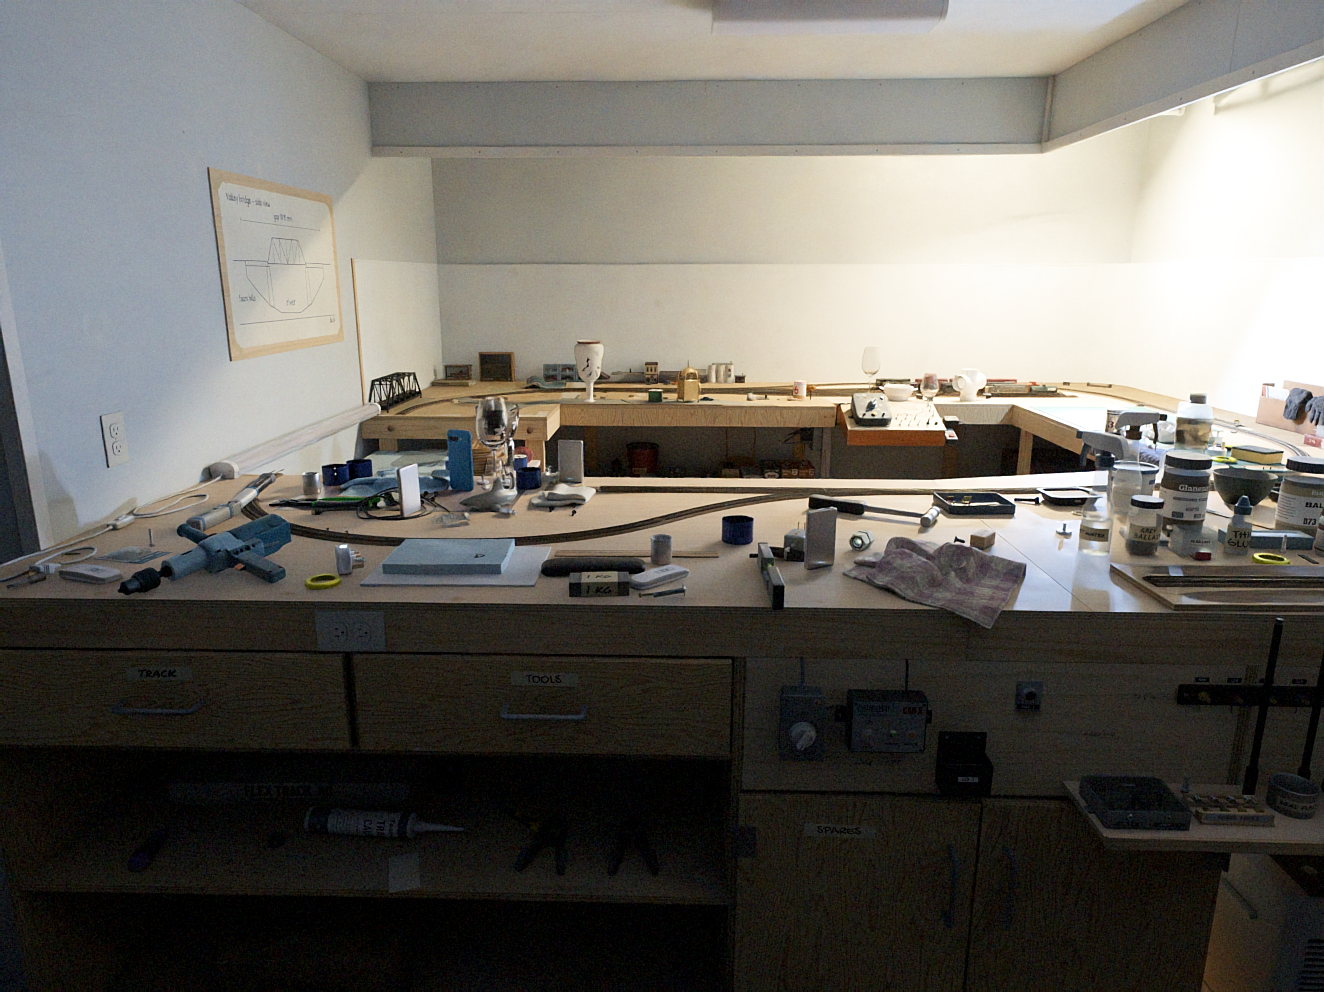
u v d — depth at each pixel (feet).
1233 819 4.356
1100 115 9.494
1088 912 4.873
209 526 5.946
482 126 11.120
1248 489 6.479
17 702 4.783
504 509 6.313
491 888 5.090
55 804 5.440
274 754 6.519
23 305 5.349
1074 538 5.767
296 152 9.056
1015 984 5.003
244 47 7.988
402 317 12.448
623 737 4.713
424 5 7.945
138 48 6.453
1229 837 4.267
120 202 6.253
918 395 12.360
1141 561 5.301
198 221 7.247
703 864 5.297
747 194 13.800
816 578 4.991
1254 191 10.892
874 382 14.133
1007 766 4.734
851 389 13.278
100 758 5.851
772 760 4.774
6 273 5.187
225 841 5.520
